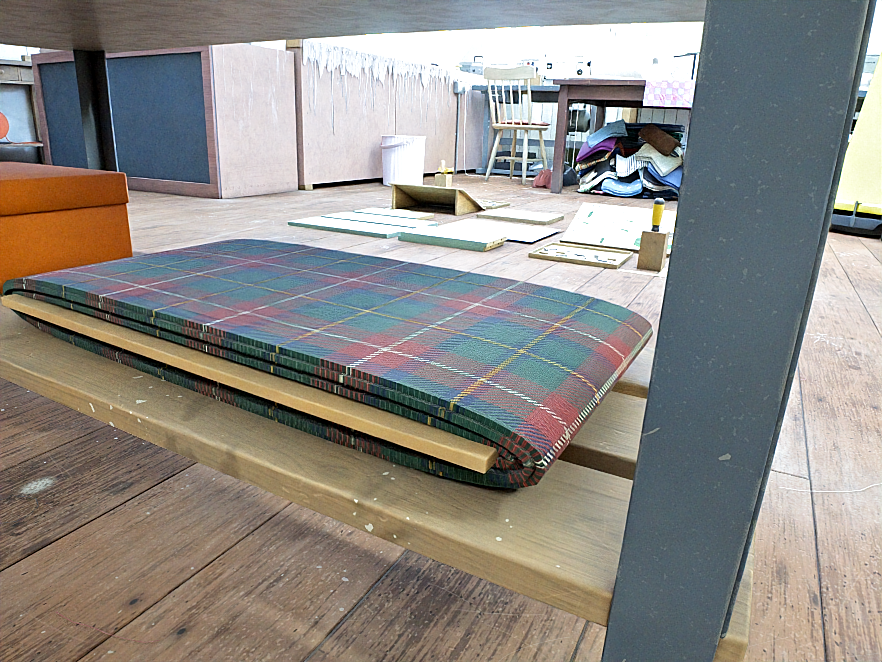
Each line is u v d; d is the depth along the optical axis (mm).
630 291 1566
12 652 440
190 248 611
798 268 169
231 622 482
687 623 216
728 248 176
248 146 3259
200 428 346
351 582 532
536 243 2192
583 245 2161
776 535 610
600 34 5567
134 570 533
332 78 3706
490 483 287
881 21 4723
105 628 468
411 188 2941
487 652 463
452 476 298
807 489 693
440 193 2910
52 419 796
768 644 474
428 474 309
